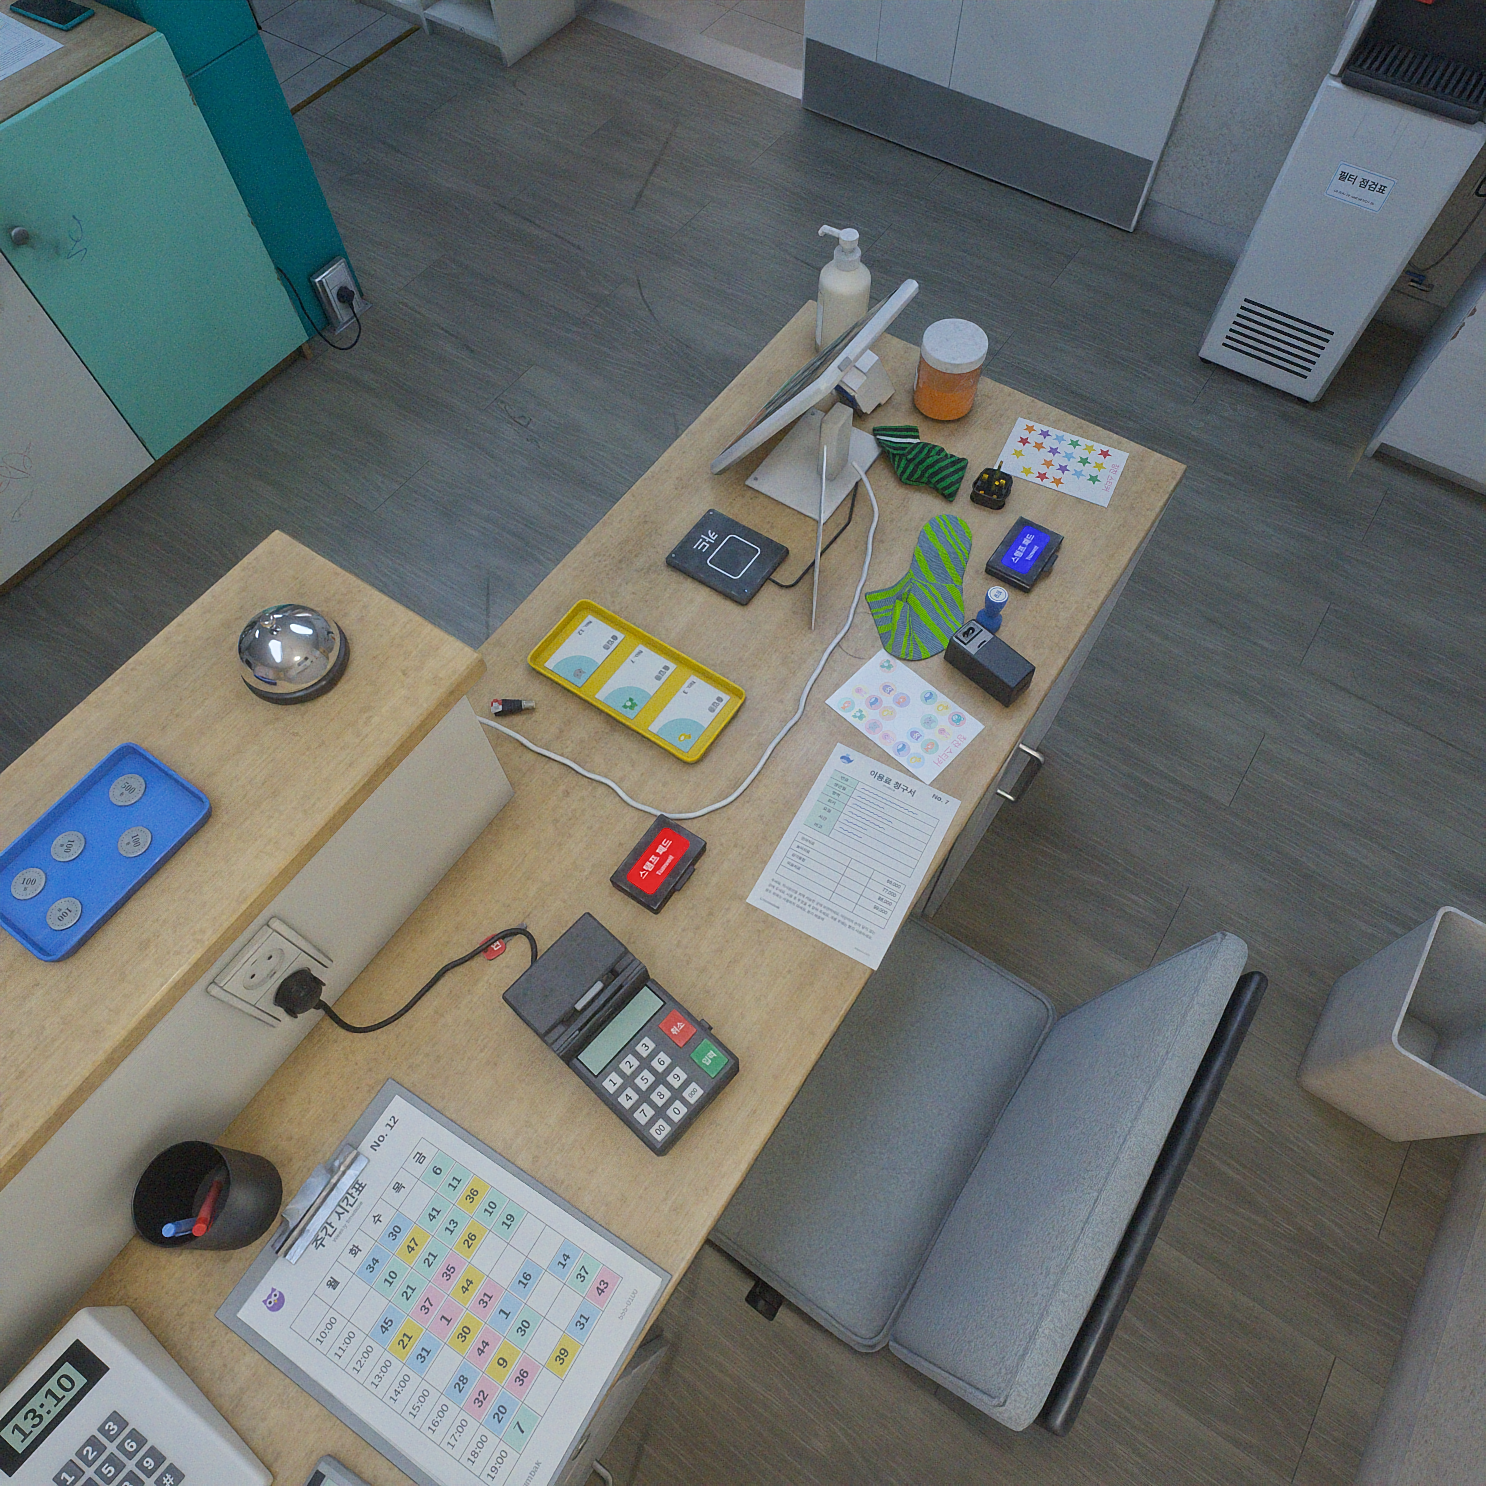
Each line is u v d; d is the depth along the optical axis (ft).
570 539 7.235
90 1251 2.793
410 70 10.039
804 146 9.370
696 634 3.902
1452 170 6.049
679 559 4.025
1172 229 8.587
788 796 3.574
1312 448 7.545
